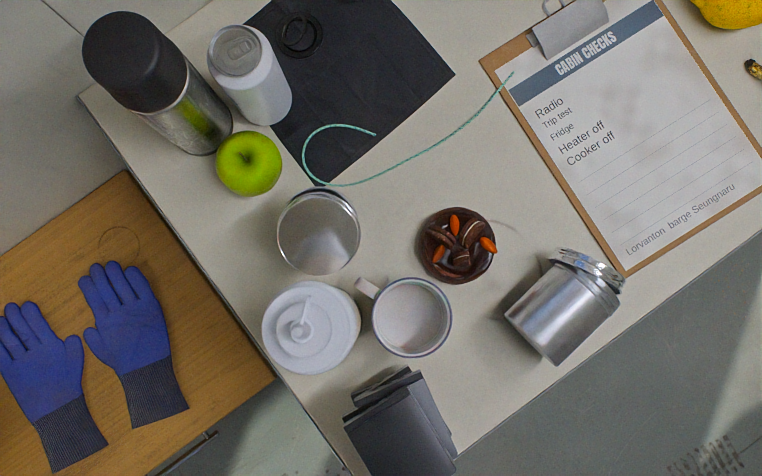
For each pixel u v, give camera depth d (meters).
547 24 0.848
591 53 0.862
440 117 0.862
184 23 0.869
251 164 0.795
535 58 0.862
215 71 0.699
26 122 0.849
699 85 0.859
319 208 0.733
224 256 0.851
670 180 0.852
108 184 1.149
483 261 0.826
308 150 0.858
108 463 1.121
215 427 1.563
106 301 1.127
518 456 1.560
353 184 0.854
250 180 0.792
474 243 0.827
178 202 0.855
